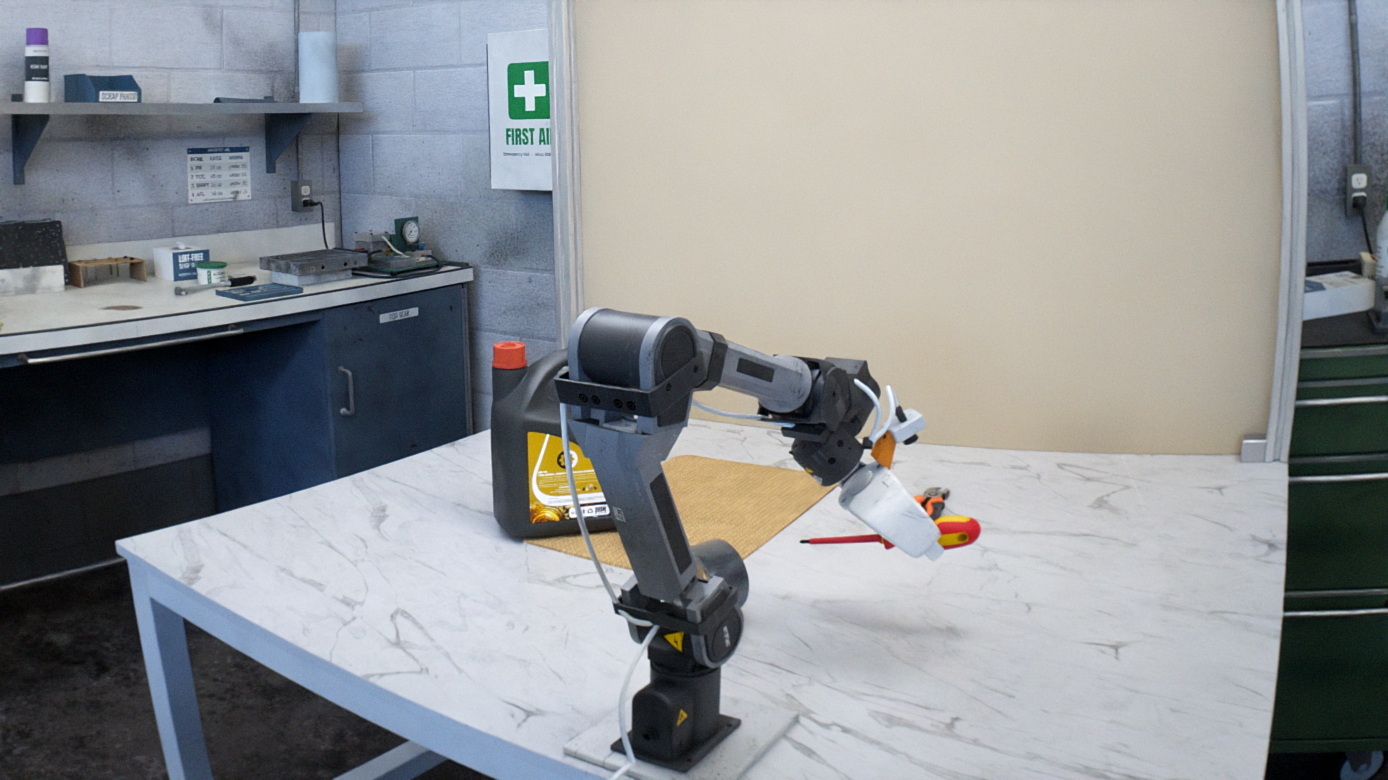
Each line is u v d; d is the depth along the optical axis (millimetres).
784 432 973
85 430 2674
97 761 1660
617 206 2016
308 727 1919
